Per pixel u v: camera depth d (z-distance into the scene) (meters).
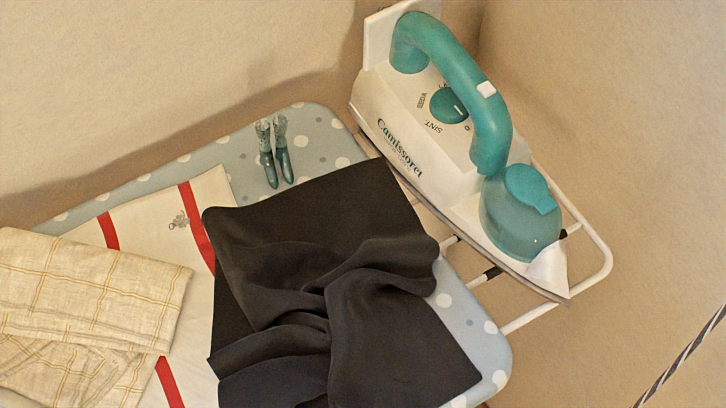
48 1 0.841
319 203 0.981
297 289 0.930
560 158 1.170
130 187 0.991
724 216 0.962
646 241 1.093
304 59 1.068
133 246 0.957
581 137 1.114
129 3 0.888
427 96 0.989
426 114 0.979
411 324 0.912
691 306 1.073
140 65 0.949
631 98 1.006
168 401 0.881
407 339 0.905
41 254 0.924
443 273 0.947
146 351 0.895
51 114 0.933
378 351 0.882
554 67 1.100
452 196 0.964
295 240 0.958
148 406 0.879
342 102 1.158
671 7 0.899
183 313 0.923
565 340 1.361
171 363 0.899
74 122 0.956
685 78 0.924
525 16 1.105
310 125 1.030
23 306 0.907
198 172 1.001
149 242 0.960
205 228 0.951
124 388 0.881
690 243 1.026
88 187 1.032
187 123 1.042
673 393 1.181
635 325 1.188
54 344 0.896
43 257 0.923
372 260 0.910
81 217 0.974
